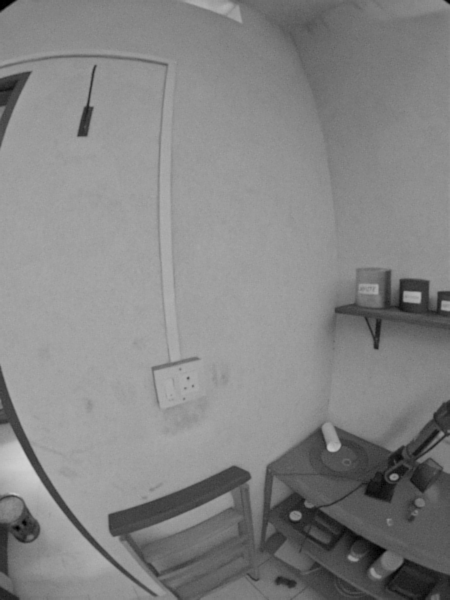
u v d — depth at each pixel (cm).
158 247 44.1
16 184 24.7
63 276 34.1
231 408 60.8
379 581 30.3
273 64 53.2
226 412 60.0
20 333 30.0
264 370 66.3
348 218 75.0
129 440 44.7
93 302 38.1
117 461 43.1
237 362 59.9
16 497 72.7
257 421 67.9
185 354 50.8
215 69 41.8
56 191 30.1
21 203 26.4
